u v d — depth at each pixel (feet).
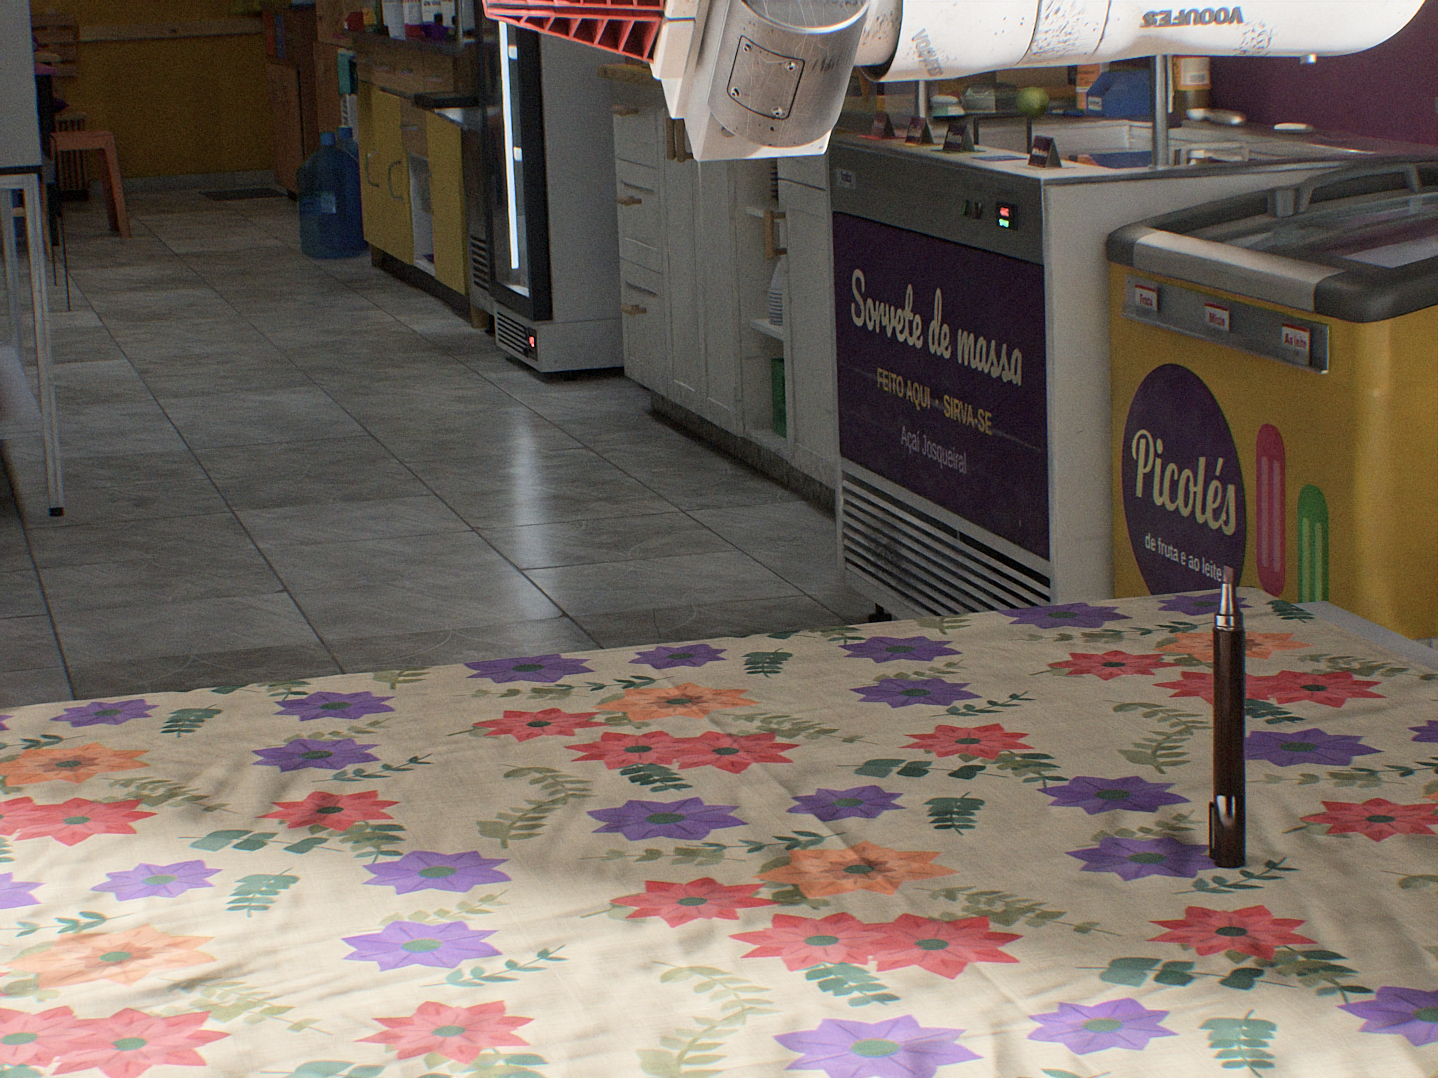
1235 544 13.656
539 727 5.961
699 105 3.692
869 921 4.743
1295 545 13.071
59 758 5.870
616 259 28.661
